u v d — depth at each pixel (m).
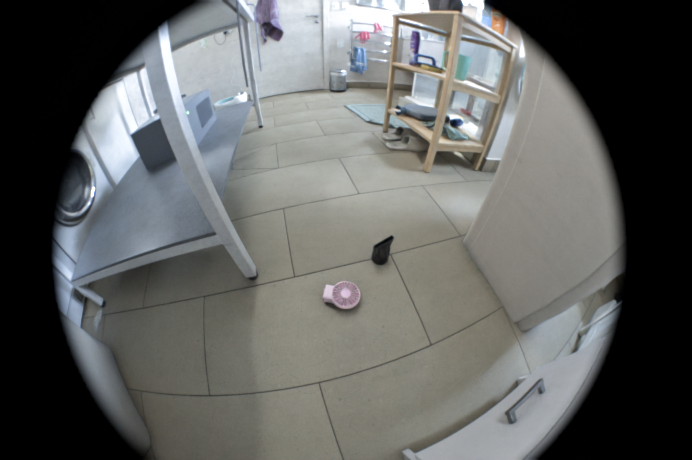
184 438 0.295
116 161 0.744
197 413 0.353
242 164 0.994
